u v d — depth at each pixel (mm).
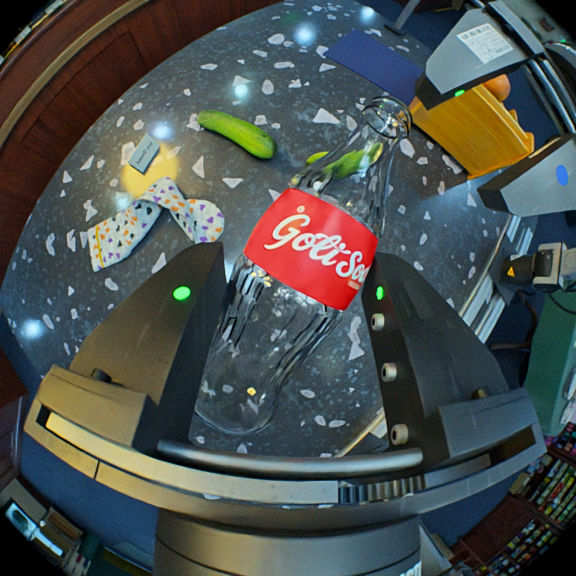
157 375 55
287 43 420
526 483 1675
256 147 384
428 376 58
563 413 653
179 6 365
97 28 225
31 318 362
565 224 1592
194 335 75
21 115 239
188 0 360
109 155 383
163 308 73
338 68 437
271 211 97
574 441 1351
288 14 415
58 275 375
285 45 419
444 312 78
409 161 461
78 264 383
